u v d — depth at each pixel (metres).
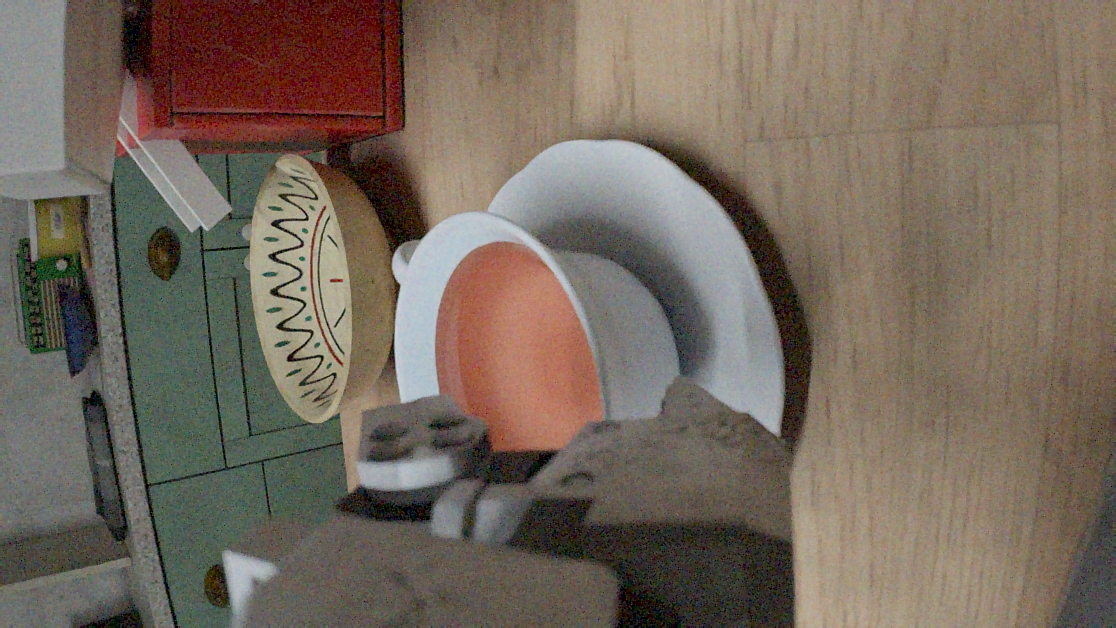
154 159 0.307
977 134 0.161
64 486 1.493
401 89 0.350
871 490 0.194
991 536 0.168
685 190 0.208
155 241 1.258
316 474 1.534
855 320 0.192
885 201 0.182
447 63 0.321
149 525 1.283
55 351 1.468
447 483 0.107
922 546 0.183
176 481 1.328
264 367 1.448
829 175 0.193
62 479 1.488
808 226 0.200
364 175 0.393
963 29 0.159
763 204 0.210
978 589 0.171
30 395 1.434
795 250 0.204
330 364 0.396
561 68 0.266
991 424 0.166
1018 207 0.156
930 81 0.168
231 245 1.373
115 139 0.240
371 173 0.386
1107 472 0.131
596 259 0.227
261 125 0.305
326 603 0.057
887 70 0.176
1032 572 0.160
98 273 1.194
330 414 0.340
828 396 0.201
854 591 0.200
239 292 1.400
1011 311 0.160
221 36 0.287
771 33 0.200
